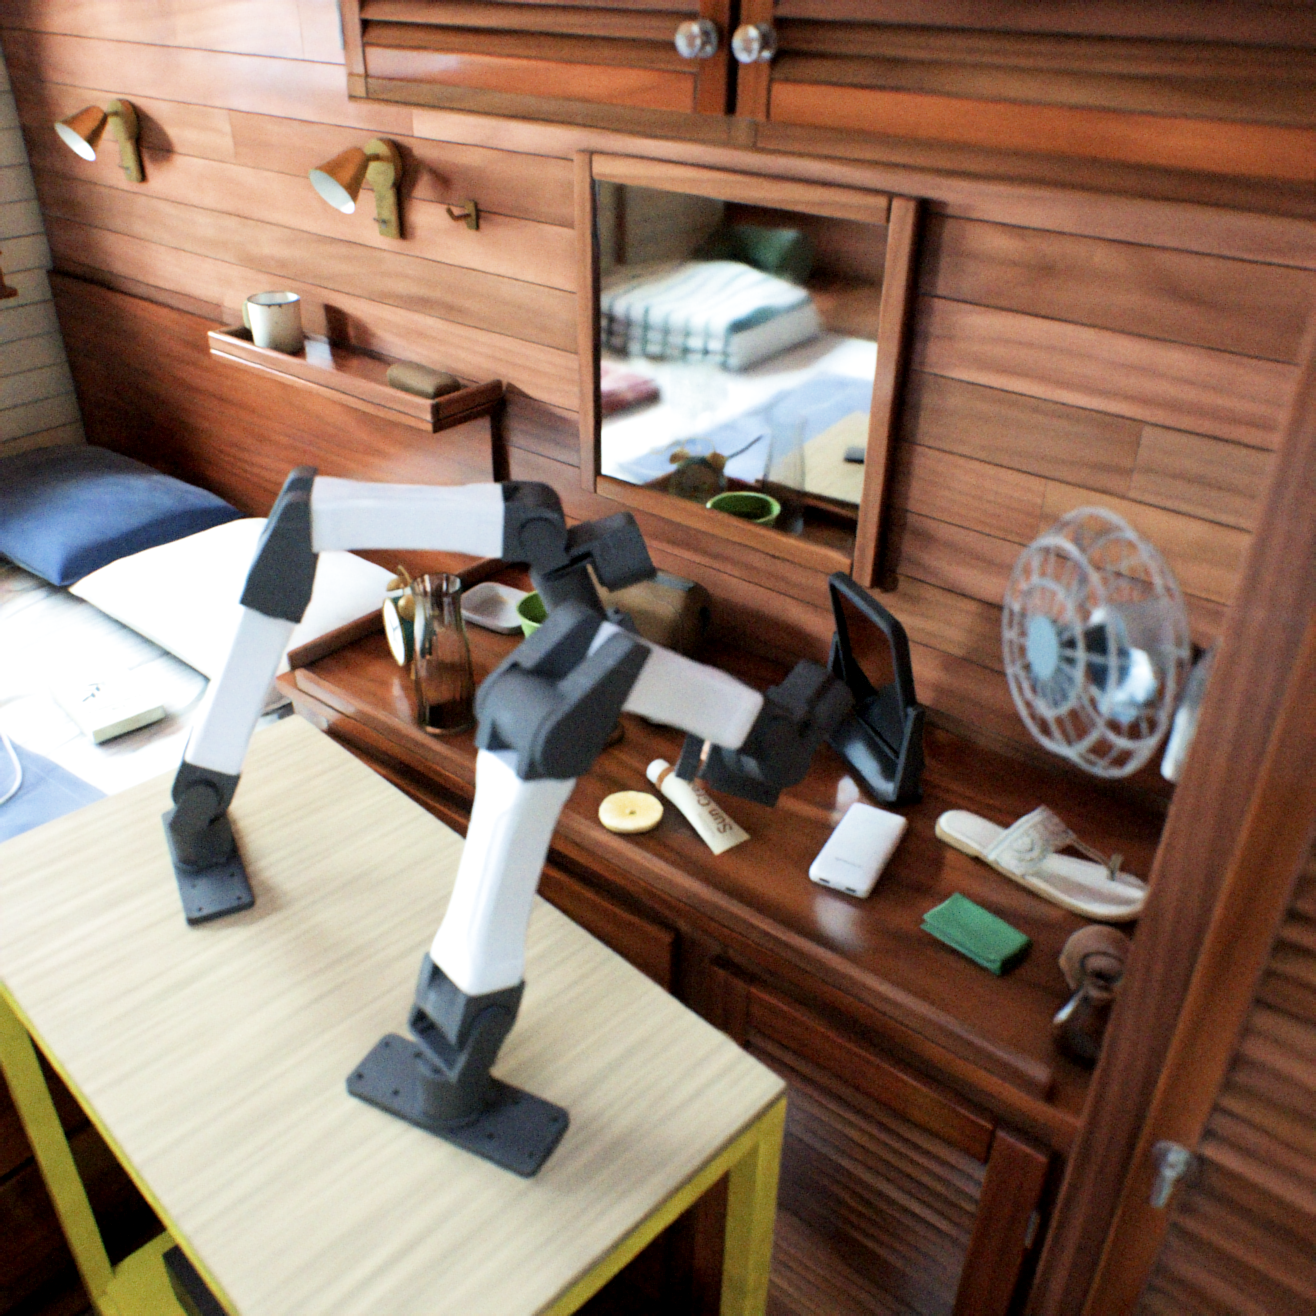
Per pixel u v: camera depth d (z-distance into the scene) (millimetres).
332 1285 930
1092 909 1301
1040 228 1282
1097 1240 953
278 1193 997
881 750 1554
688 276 1582
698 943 1368
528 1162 1013
